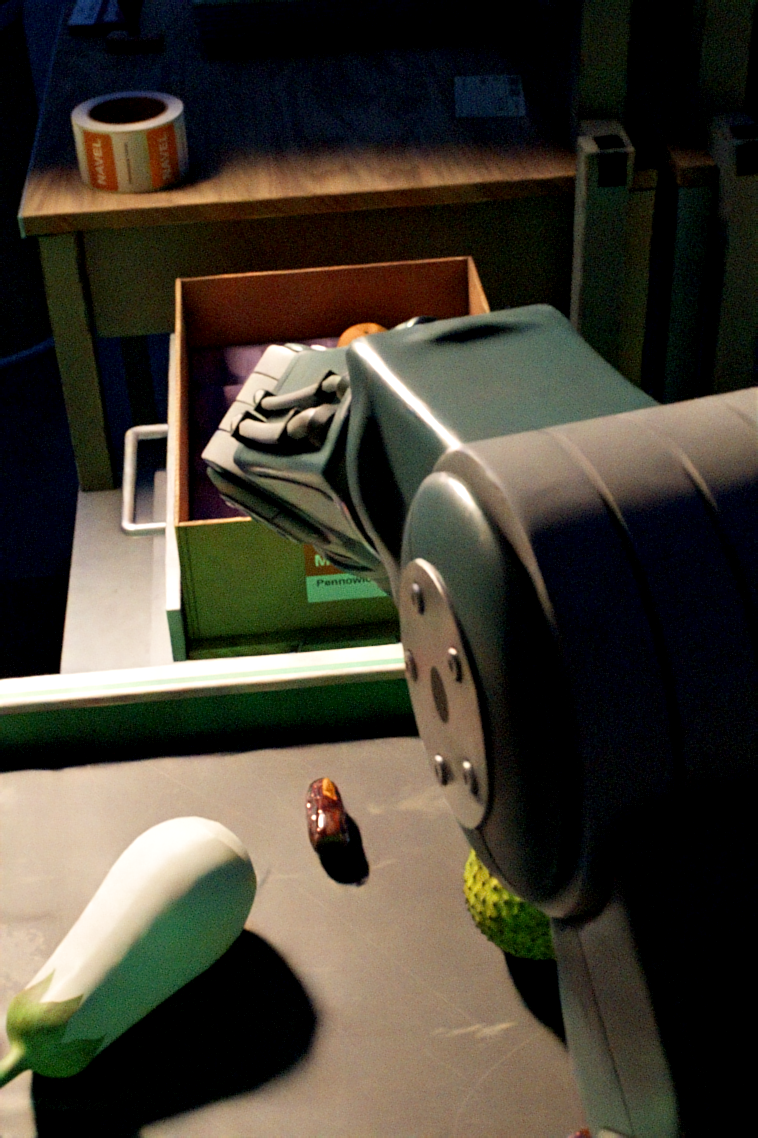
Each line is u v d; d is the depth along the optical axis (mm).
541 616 291
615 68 1559
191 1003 850
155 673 1018
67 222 1557
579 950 325
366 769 990
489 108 1726
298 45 1911
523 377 398
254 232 1623
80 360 1647
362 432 419
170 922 816
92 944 810
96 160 1565
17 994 812
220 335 1562
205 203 1559
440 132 1680
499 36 1923
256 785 982
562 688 288
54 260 1580
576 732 286
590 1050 334
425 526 324
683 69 1806
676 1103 288
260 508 654
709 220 1622
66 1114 797
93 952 807
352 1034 830
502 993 847
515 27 1924
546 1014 835
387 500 420
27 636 2399
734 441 311
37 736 1020
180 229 1614
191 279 1525
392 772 987
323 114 1735
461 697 312
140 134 1545
